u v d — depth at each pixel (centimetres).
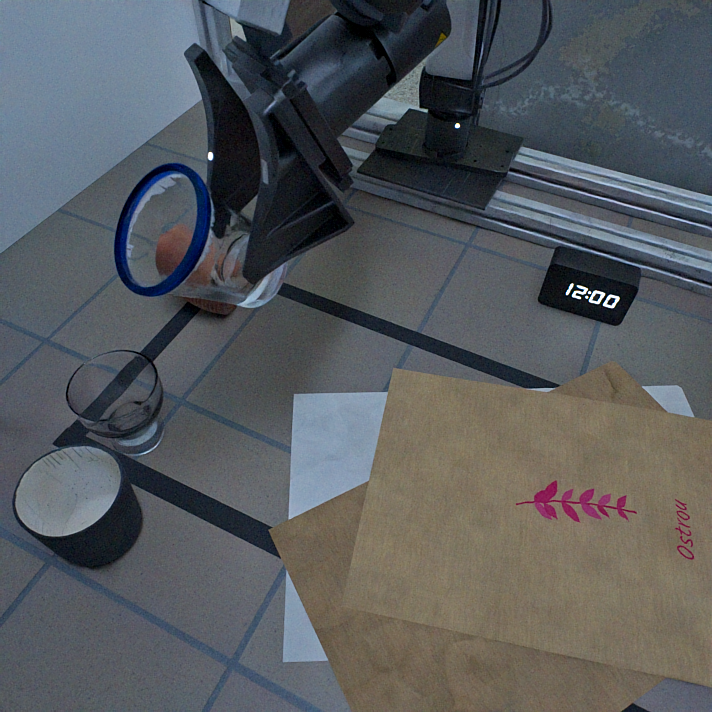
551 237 81.6
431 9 34.3
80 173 87.6
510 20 199.7
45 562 54.2
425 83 75.8
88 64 82.3
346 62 35.2
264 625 51.2
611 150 215.5
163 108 98.5
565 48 198.3
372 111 97.1
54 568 53.9
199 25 98.3
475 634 50.6
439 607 51.9
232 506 57.9
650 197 84.1
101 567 54.0
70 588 52.8
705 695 48.3
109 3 81.9
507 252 82.0
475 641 50.4
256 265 38.7
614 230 79.1
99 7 80.7
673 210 84.0
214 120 39.3
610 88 200.9
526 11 195.6
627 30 186.7
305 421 64.1
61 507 54.5
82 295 75.5
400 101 273.0
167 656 49.5
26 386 66.5
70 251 80.7
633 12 182.6
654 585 53.5
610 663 49.4
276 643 50.3
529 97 215.1
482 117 228.5
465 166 85.4
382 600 52.2
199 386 66.9
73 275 77.8
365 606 51.9
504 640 50.4
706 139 198.8
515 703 47.7
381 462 60.8
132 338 71.2
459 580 53.5
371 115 97.5
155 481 59.5
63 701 47.3
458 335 72.3
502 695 48.0
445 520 57.0
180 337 71.4
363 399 65.9
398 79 37.9
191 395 66.1
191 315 73.6
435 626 51.0
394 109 268.4
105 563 53.0
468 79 74.0
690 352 71.2
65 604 52.0
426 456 61.3
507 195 83.5
